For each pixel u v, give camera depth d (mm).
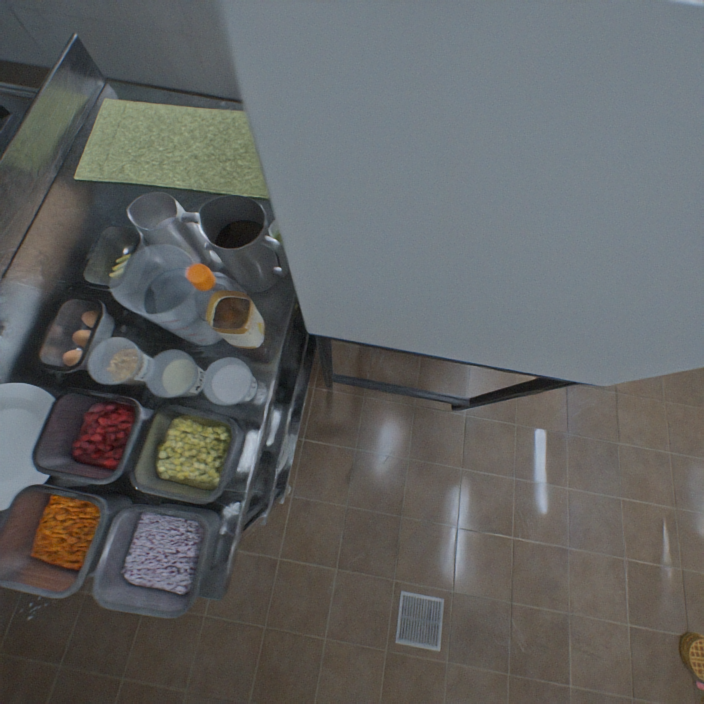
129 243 683
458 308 467
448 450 1485
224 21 184
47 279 672
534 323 469
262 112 228
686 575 1379
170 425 547
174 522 506
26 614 1260
